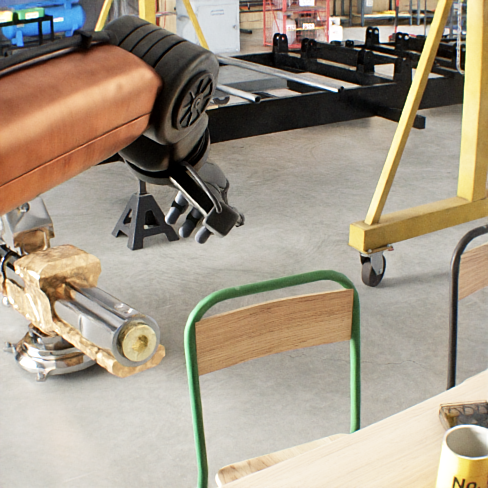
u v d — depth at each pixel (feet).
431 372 8.853
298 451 5.245
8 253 9.582
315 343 5.217
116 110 1.351
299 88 17.641
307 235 12.839
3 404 8.304
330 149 17.640
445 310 10.287
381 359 9.170
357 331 5.238
